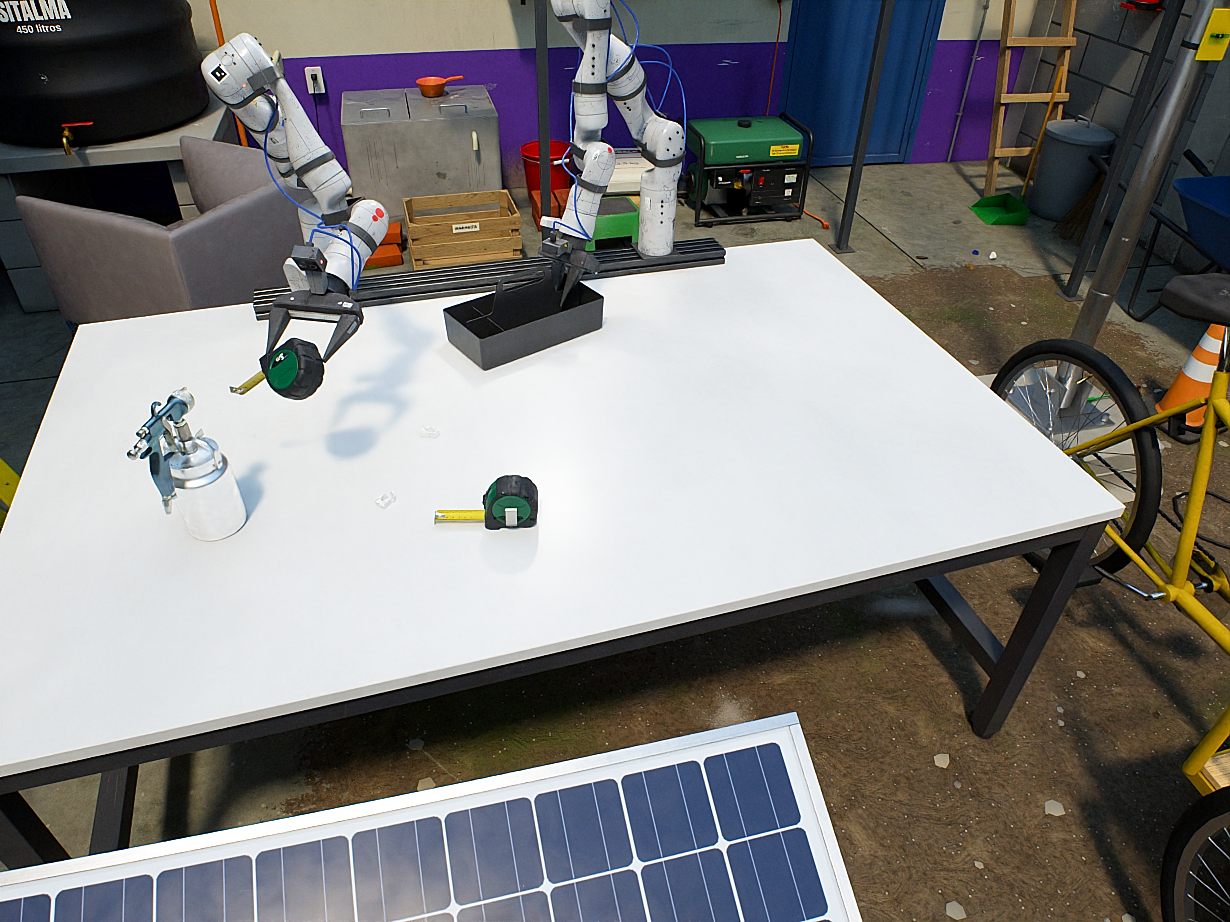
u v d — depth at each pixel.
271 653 1.187
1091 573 2.033
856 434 1.647
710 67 4.491
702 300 2.072
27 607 1.236
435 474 1.513
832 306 2.068
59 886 0.868
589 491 1.488
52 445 1.548
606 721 1.954
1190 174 3.934
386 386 1.734
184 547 1.348
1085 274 3.971
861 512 1.464
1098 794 1.830
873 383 1.795
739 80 4.573
